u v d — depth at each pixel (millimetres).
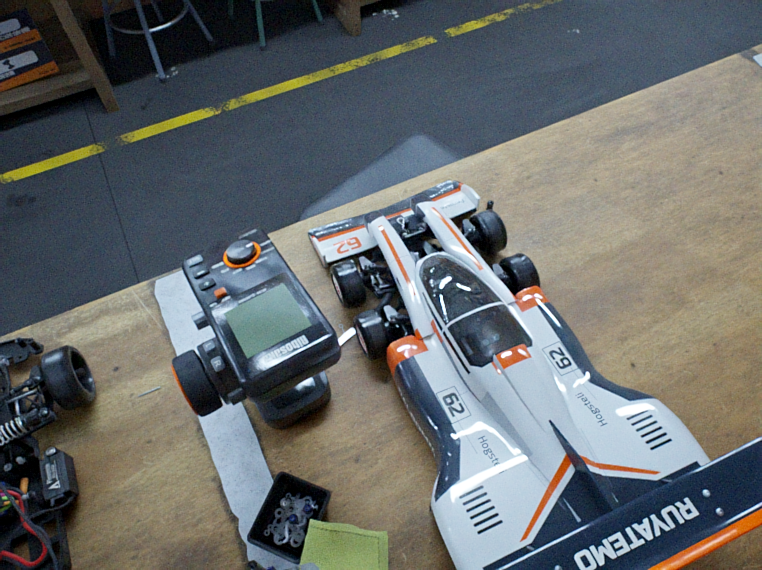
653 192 749
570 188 757
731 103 839
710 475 427
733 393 595
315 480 559
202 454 577
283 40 2237
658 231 714
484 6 2324
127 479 565
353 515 541
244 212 1758
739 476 426
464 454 498
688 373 609
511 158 791
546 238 713
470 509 464
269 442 582
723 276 675
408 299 593
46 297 1608
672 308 653
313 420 593
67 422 600
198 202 1786
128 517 546
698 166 772
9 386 614
